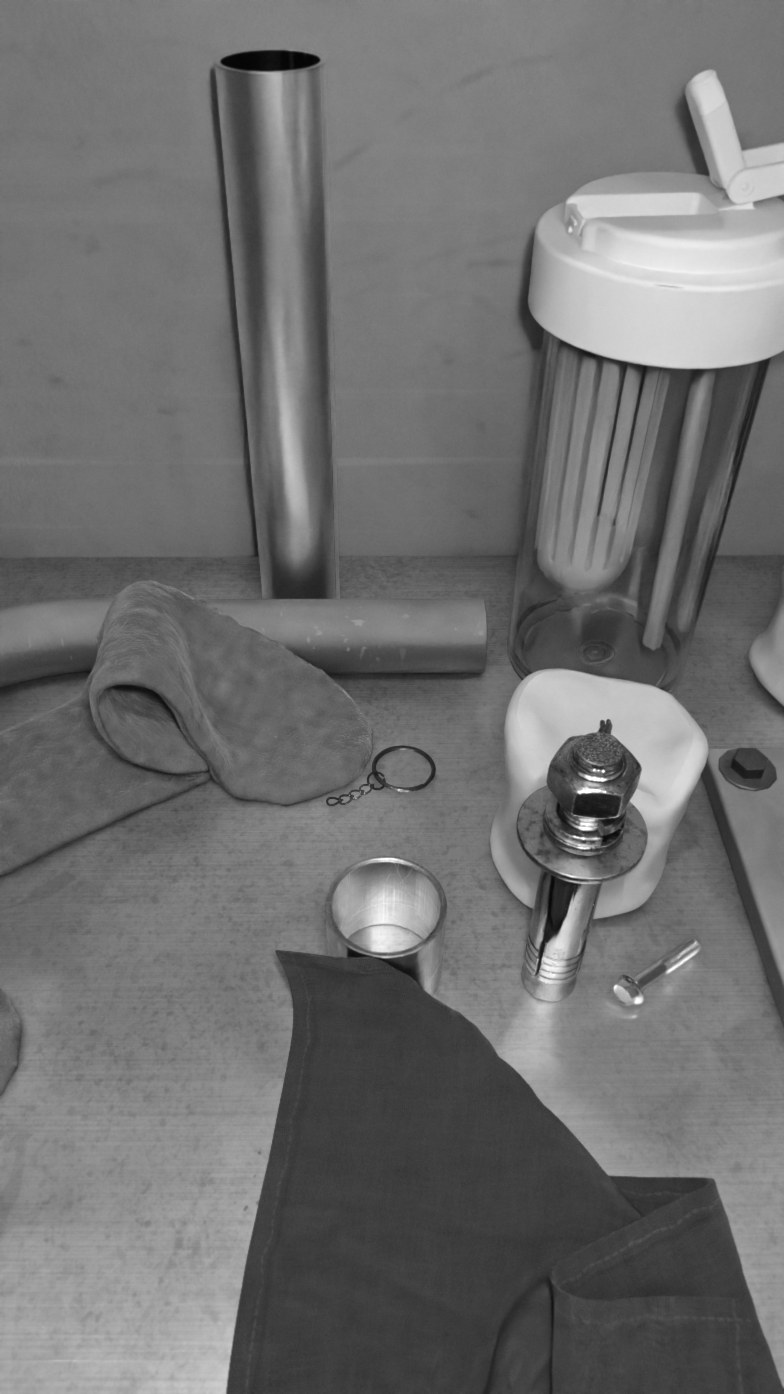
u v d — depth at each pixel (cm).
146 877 40.5
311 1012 35.5
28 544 56.9
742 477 54.5
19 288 47.1
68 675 49.3
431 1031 34.6
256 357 42.1
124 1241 30.6
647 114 42.4
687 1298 27.0
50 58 40.7
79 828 41.6
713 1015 36.2
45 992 36.7
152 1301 29.4
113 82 41.4
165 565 55.9
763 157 35.9
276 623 47.0
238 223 38.7
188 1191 31.7
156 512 55.6
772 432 52.6
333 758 44.3
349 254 46.3
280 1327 28.7
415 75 41.3
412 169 43.8
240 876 40.6
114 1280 29.8
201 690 45.2
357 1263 29.8
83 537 56.6
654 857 37.3
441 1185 31.4
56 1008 36.3
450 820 42.7
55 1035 35.5
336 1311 28.9
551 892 32.5
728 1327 27.1
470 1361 27.5
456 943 38.3
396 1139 32.5
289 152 36.6
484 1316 28.7
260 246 38.8
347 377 50.4
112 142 42.9
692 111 34.1
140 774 43.6
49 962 37.6
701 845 41.8
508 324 48.6
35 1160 32.3
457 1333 28.4
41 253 46.0
